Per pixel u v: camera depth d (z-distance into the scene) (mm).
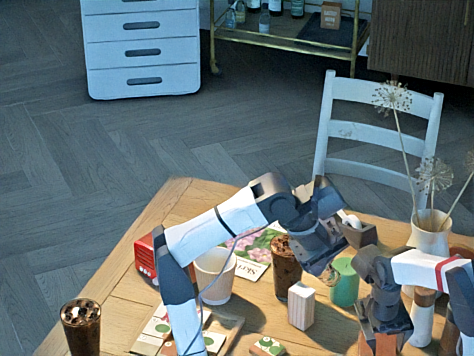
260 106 4637
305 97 4709
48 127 4478
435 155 4294
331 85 2978
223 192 2754
